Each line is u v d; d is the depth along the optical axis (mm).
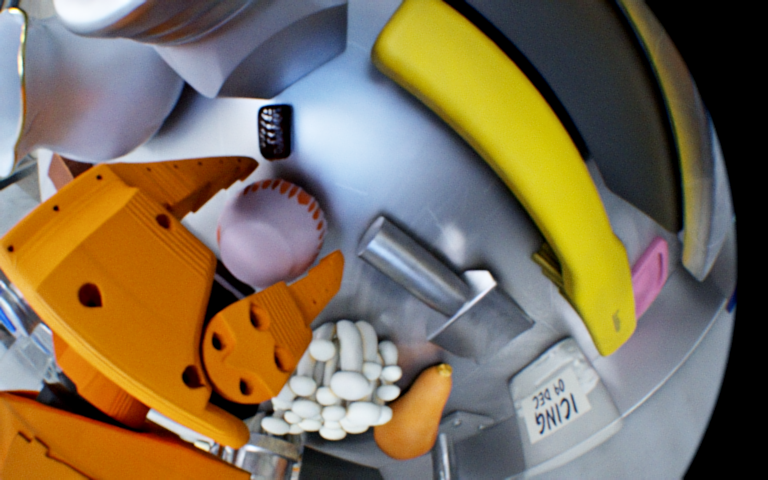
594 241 57
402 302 159
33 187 844
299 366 136
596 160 66
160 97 74
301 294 81
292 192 97
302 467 285
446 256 135
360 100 95
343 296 161
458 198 115
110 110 60
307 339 60
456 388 221
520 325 136
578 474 125
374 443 342
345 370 123
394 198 120
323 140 108
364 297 160
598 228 53
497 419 280
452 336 144
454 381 213
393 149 106
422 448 183
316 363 155
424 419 180
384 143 105
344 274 151
